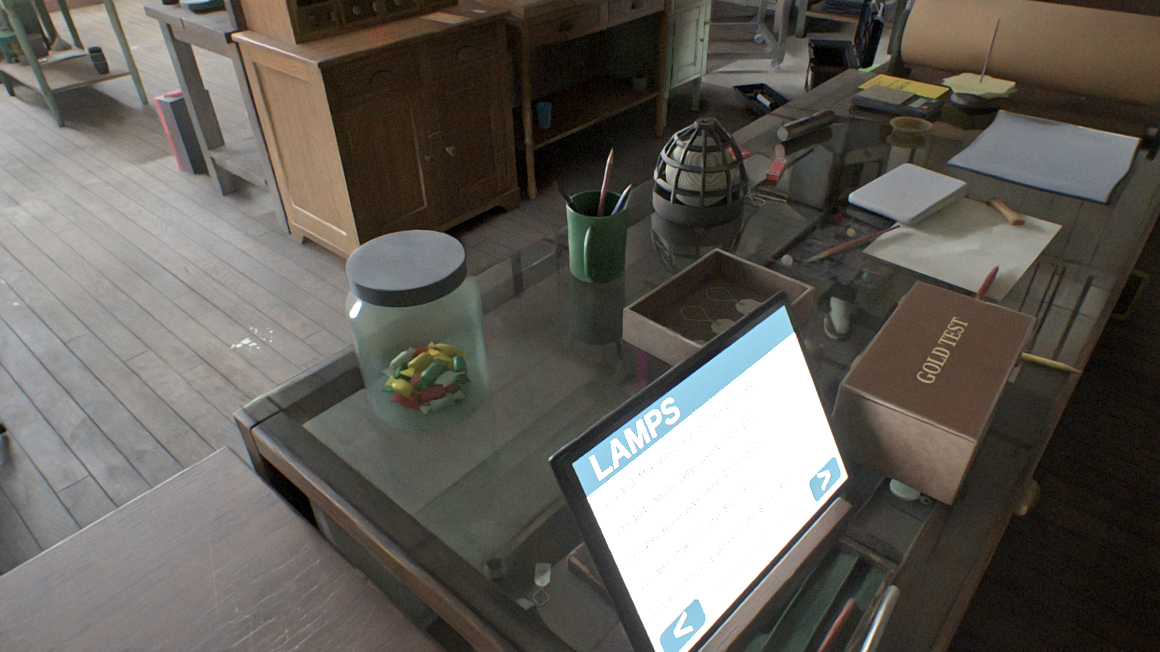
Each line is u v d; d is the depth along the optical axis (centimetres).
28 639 57.8
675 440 48.3
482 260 280.1
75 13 616.8
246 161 305.1
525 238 293.5
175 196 329.2
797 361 56.5
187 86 299.8
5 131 397.4
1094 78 132.9
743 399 52.5
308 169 261.4
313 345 238.2
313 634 57.8
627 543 45.2
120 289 267.1
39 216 315.2
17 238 299.5
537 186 332.2
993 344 65.4
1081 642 152.0
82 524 180.5
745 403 52.6
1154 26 127.2
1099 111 147.6
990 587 162.7
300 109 245.5
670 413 48.2
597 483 44.2
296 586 61.3
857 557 115.4
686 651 47.3
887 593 53.0
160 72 479.6
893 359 63.8
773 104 399.0
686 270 82.8
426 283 60.4
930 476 60.0
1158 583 162.9
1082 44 132.0
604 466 44.6
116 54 515.2
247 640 57.4
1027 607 158.6
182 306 257.6
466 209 293.0
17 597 60.8
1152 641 151.9
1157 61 126.0
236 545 64.8
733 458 51.4
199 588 61.3
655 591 46.2
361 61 233.4
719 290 85.7
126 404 216.2
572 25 295.1
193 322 249.6
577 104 349.4
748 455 52.3
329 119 233.9
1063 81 136.9
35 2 462.8
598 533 43.9
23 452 200.8
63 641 57.6
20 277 274.9
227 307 256.7
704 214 97.9
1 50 428.4
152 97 439.4
